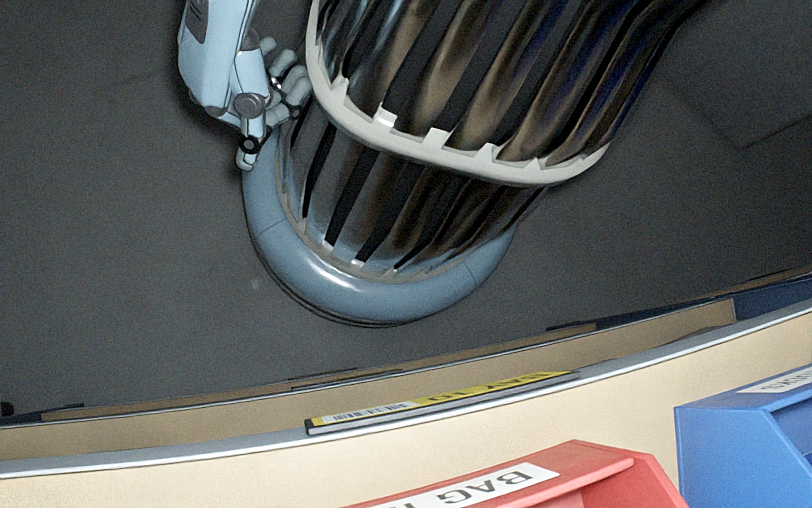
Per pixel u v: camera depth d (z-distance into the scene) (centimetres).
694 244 136.2
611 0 32.6
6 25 116.6
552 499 24.0
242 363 114.1
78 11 120.2
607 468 19.3
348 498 23.0
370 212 66.7
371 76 43.9
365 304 96.8
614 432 25.4
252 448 22.7
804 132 150.9
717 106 136.6
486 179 53.8
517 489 19.8
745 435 20.9
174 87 121.2
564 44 37.4
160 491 21.7
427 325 121.6
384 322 102.2
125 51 120.6
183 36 43.6
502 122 48.7
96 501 21.1
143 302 112.6
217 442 25.7
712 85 132.6
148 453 24.0
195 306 114.4
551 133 45.0
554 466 21.4
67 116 115.9
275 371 114.9
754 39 112.9
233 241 117.9
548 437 24.9
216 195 118.9
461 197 60.7
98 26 120.5
